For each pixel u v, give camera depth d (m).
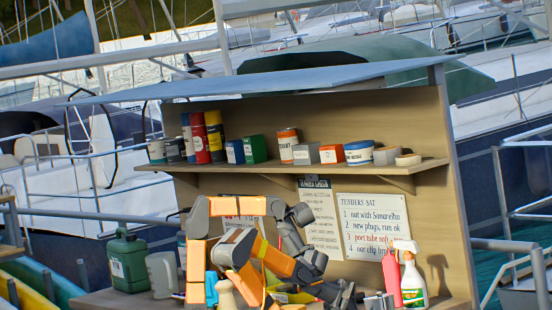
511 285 6.097
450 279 4.542
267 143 5.271
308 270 3.997
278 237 5.206
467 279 4.472
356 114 4.781
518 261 6.042
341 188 4.938
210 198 4.259
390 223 4.731
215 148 5.374
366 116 4.737
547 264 6.264
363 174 4.816
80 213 7.041
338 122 4.875
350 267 4.988
